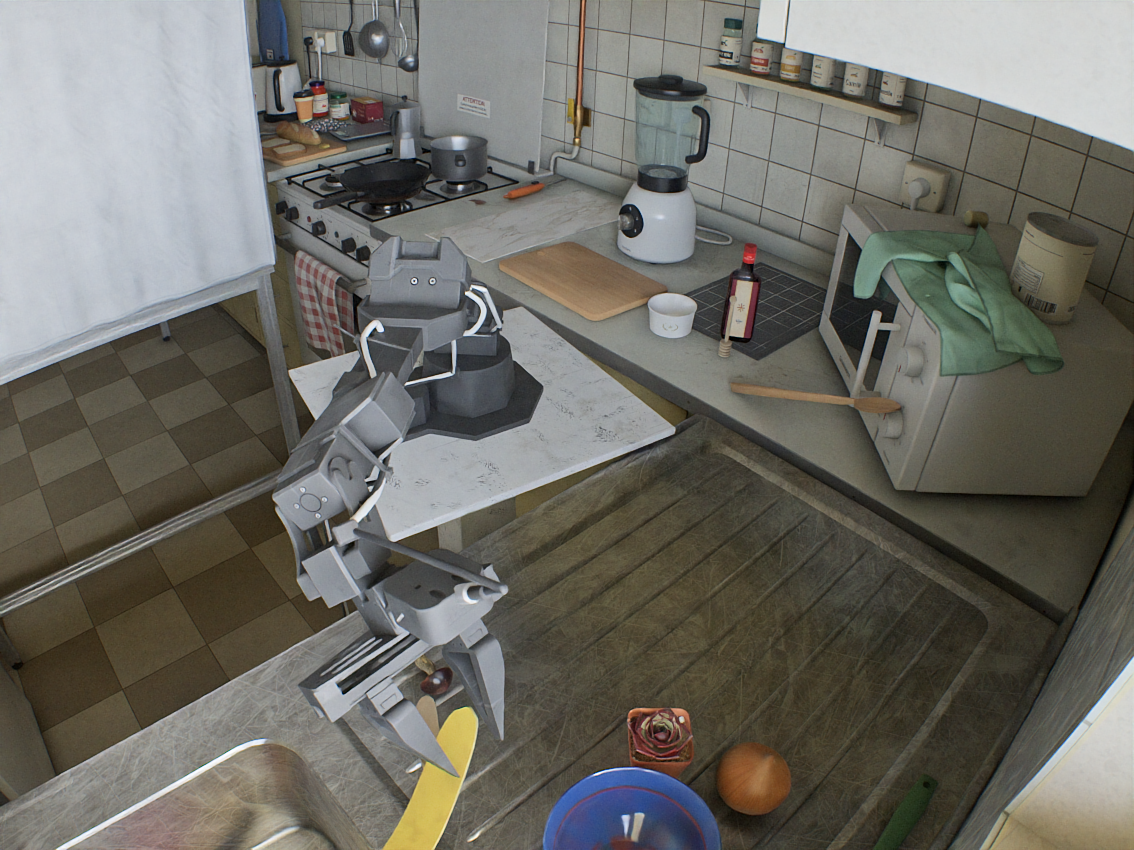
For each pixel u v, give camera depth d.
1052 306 0.847
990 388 0.866
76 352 1.459
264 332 1.797
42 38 1.096
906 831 0.580
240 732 0.672
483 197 1.887
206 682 1.697
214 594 1.927
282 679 0.727
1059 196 1.133
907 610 0.825
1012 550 0.896
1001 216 1.234
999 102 0.300
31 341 1.351
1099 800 0.356
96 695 1.627
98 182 1.312
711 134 1.652
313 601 1.931
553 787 0.653
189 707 0.687
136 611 1.856
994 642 0.777
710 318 1.372
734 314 1.269
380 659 0.486
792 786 0.652
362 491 0.479
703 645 0.790
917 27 0.313
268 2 2.843
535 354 1.217
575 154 1.961
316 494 0.466
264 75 2.668
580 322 1.348
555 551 0.901
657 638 0.794
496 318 0.919
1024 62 0.282
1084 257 0.804
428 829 0.464
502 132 2.069
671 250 1.542
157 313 1.557
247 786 0.684
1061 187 1.124
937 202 1.285
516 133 2.029
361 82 2.655
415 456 0.997
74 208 1.300
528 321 1.308
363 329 0.704
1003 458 0.928
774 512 0.965
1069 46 0.264
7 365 1.347
